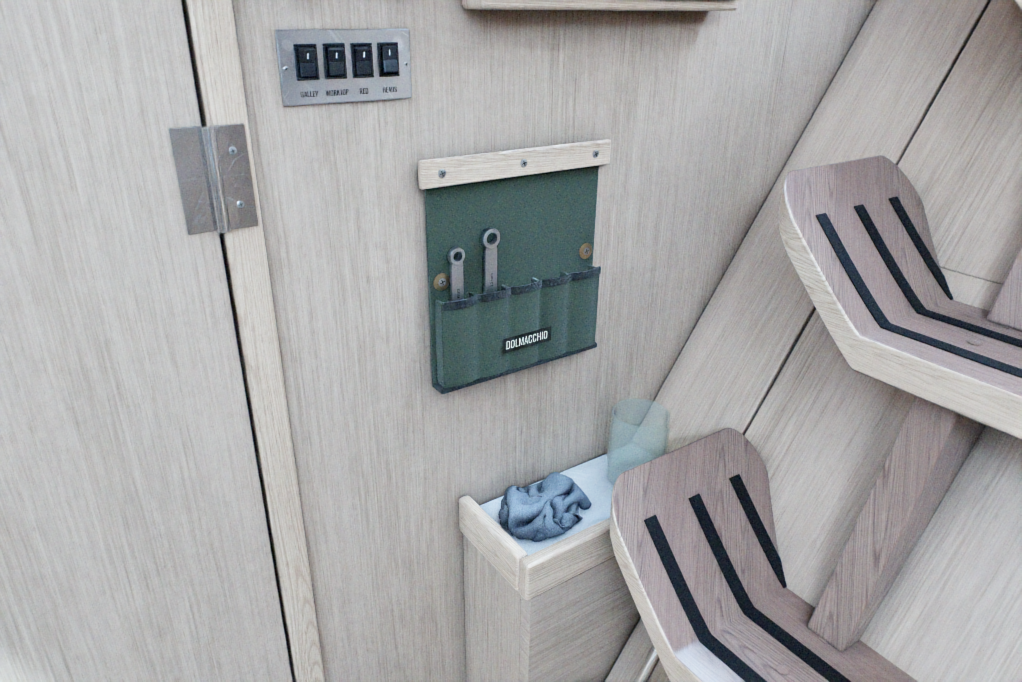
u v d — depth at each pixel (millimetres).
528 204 686
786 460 770
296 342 609
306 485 666
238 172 525
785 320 824
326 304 612
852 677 631
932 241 740
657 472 719
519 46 628
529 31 629
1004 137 726
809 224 664
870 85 848
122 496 566
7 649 557
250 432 608
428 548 784
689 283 874
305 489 666
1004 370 568
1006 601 604
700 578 694
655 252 820
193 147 504
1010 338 624
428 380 702
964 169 742
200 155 509
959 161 749
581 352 810
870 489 704
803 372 789
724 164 833
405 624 806
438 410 723
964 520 643
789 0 798
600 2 618
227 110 507
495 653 804
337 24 536
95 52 454
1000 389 544
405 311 659
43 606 561
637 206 778
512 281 708
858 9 870
